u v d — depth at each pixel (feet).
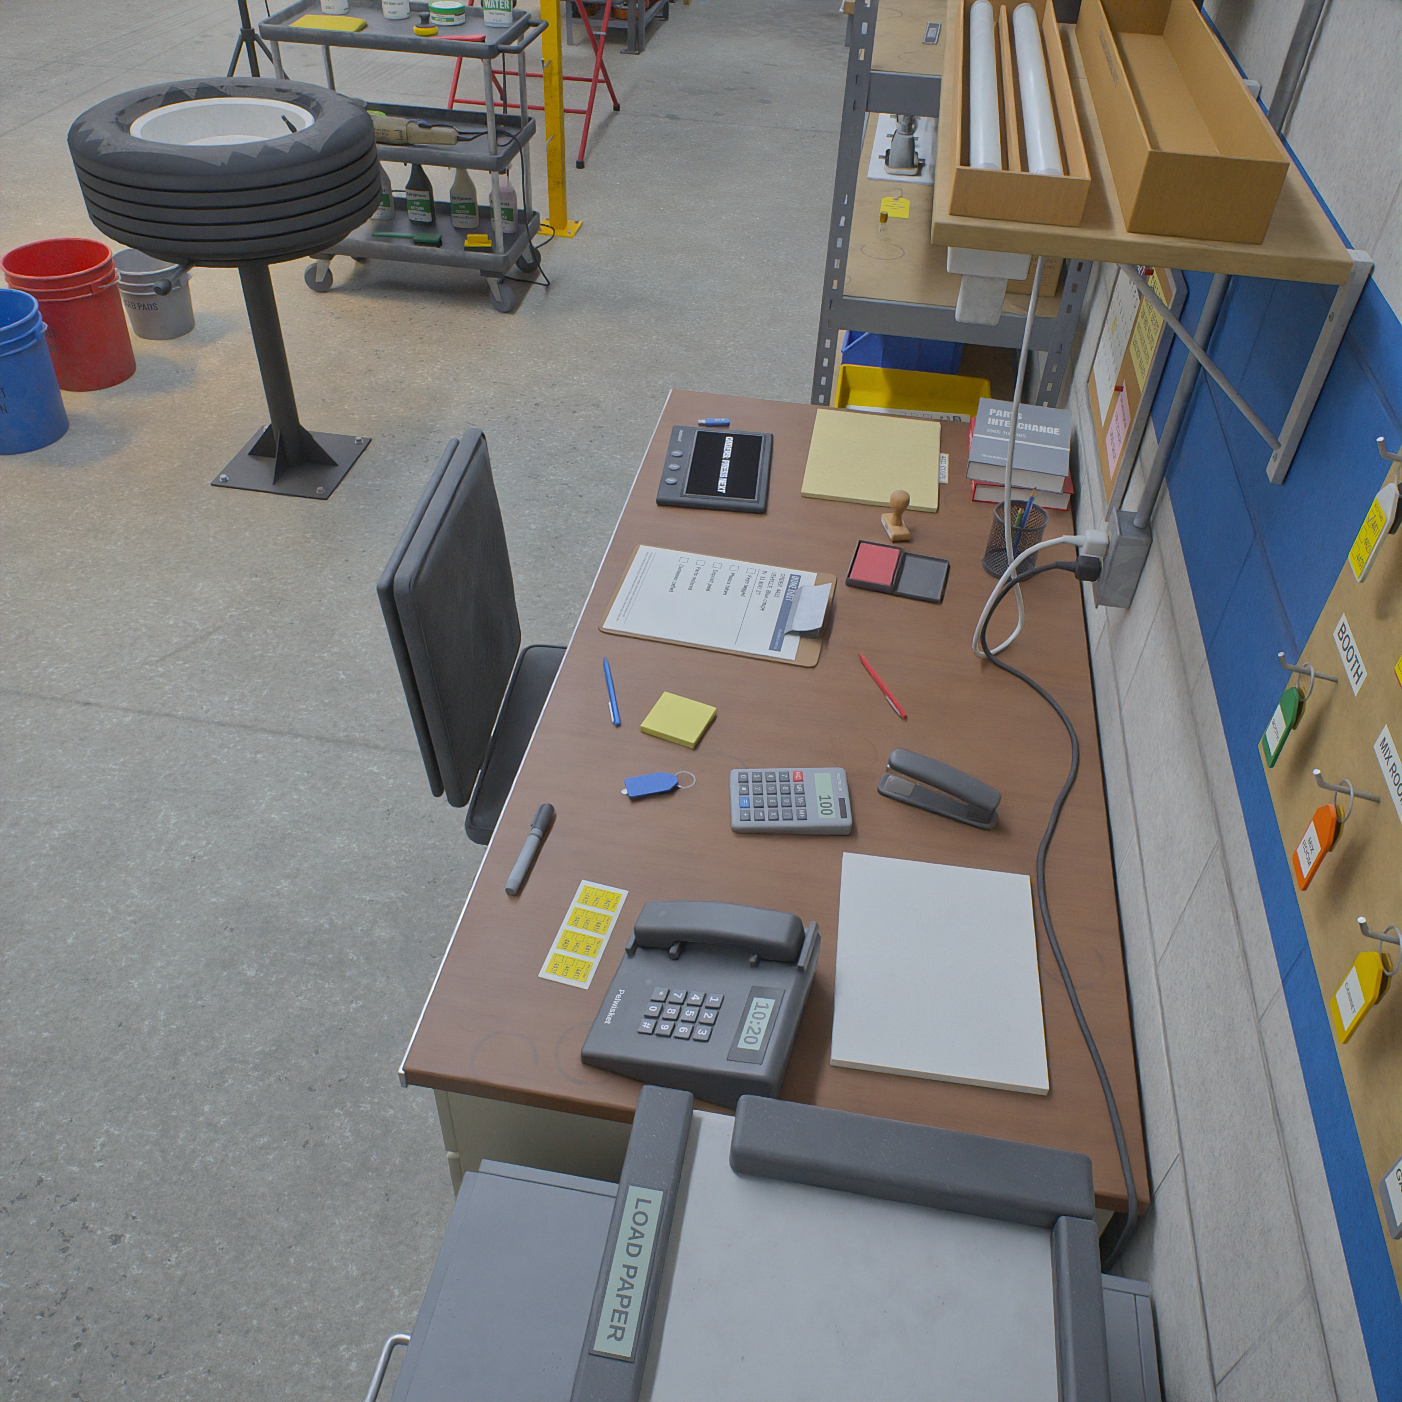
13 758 8.388
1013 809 4.941
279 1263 5.900
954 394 9.113
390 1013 6.971
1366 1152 2.382
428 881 7.705
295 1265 5.895
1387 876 2.456
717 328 13.897
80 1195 6.116
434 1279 3.642
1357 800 2.637
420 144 13.325
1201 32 3.906
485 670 6.202
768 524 6.445
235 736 8.627
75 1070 6.633
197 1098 6.534
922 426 7.240
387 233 13.889
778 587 5.999
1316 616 3.170
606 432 12.033
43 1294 5.754
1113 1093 3.990
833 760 5.118
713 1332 2.857
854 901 4.504
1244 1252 3.055
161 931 7.344
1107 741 5.243
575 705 5.320
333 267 14.800
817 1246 3.018
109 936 7.303
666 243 15.742
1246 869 3.411
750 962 4.059
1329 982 2.648
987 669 5.605
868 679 5.522
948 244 3.074
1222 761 3.738
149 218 8.824
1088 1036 4.122
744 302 14.456
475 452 6.045
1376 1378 2.353
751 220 16.455
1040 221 3.047
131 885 7.598
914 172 8.904
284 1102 6.534
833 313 7.372
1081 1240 2.936
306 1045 6.797
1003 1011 4.167
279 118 9.905
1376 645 2.652
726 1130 3.242
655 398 12.594
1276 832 3.233
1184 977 3.806
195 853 7.810
